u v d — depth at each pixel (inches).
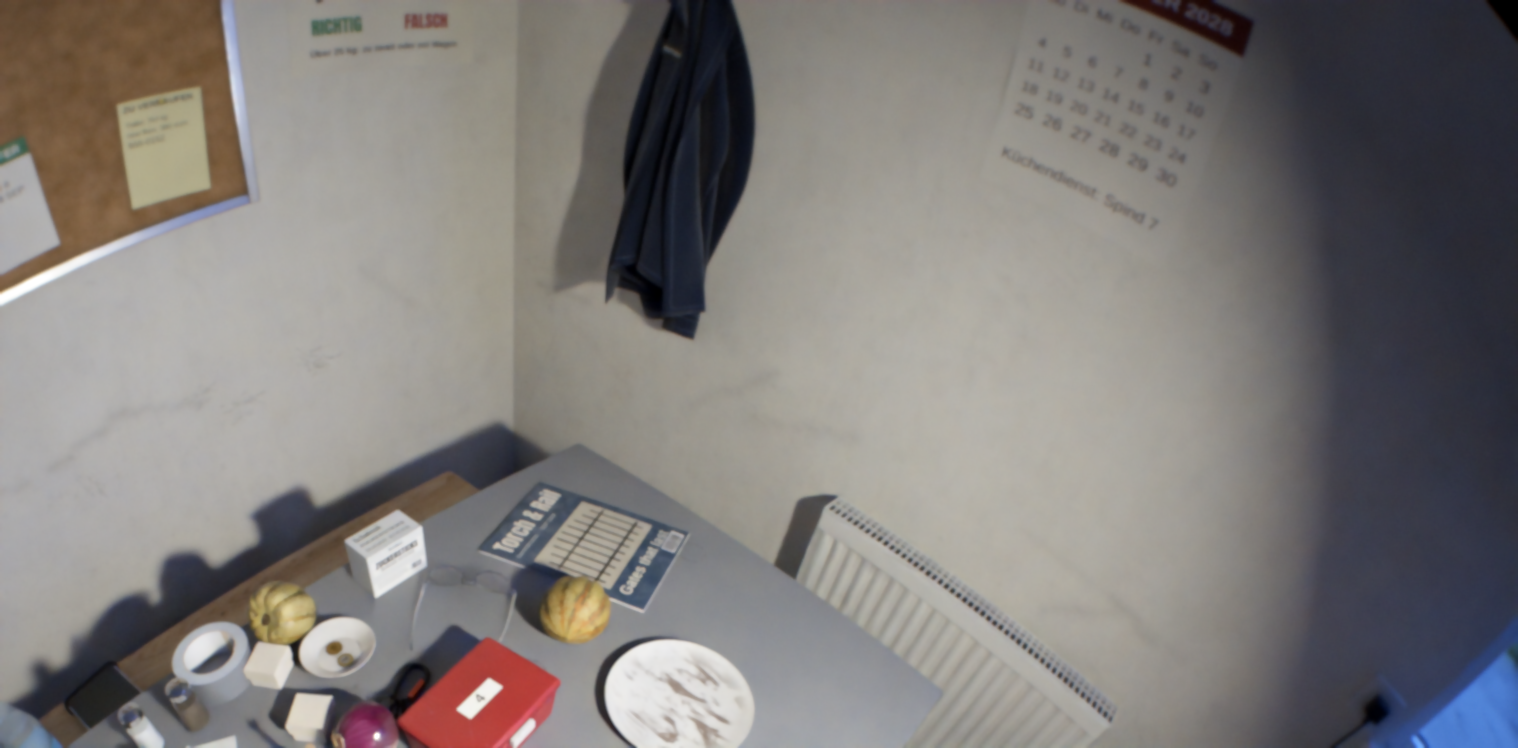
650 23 31.42
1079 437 32.11
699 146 34.69
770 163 34.87
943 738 50.93
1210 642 31.41
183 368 43.61
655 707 35.23
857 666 37.82
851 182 32.13
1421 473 14.63
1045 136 21.50
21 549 42.57
